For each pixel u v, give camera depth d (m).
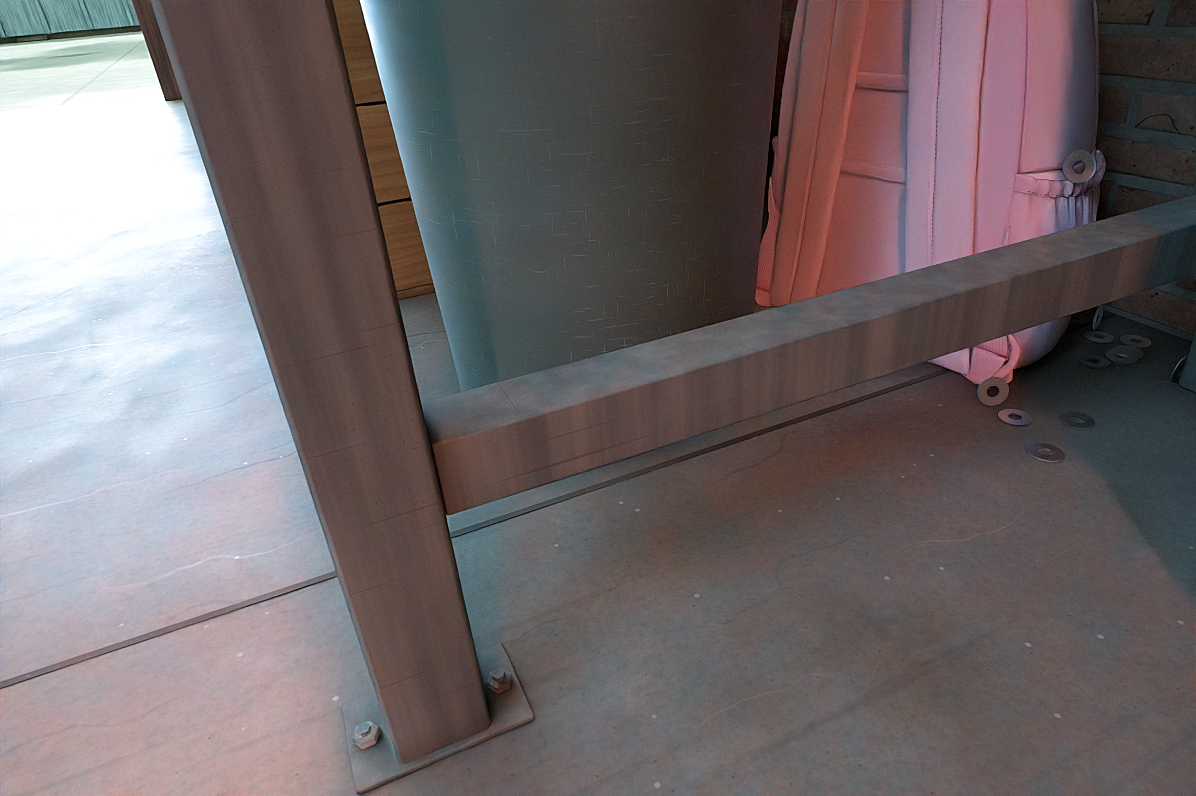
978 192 0.637
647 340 0.584
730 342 0.388
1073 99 0.602
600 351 0.582
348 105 0.251
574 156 0.502
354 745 0.401
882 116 0.683
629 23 0.463
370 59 0.828
